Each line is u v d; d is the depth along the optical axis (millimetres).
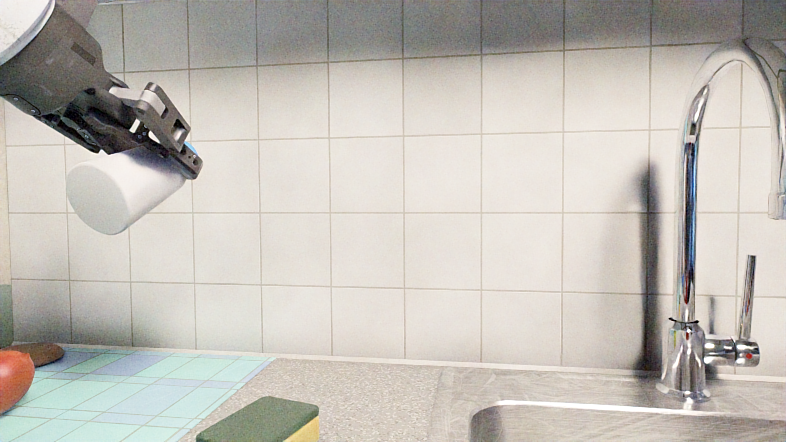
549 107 649
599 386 601
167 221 743
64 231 771
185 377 644
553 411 553
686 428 531
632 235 640
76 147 761
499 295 670
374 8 680
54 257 776
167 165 451
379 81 683
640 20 627
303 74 700
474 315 677
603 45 636
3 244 800
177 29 726
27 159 776
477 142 666
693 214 558
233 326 734
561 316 659
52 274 778
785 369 619
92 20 747
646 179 635
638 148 635
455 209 675
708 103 530
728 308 626
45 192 773
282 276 718
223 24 715
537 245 660
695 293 564
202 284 738
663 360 578
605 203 644
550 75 647
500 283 670
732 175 619
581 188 648
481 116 664
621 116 636
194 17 721
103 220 419
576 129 645
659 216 634
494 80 659
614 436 542
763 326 621
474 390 592
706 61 492
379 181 689
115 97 387
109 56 746
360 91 688
